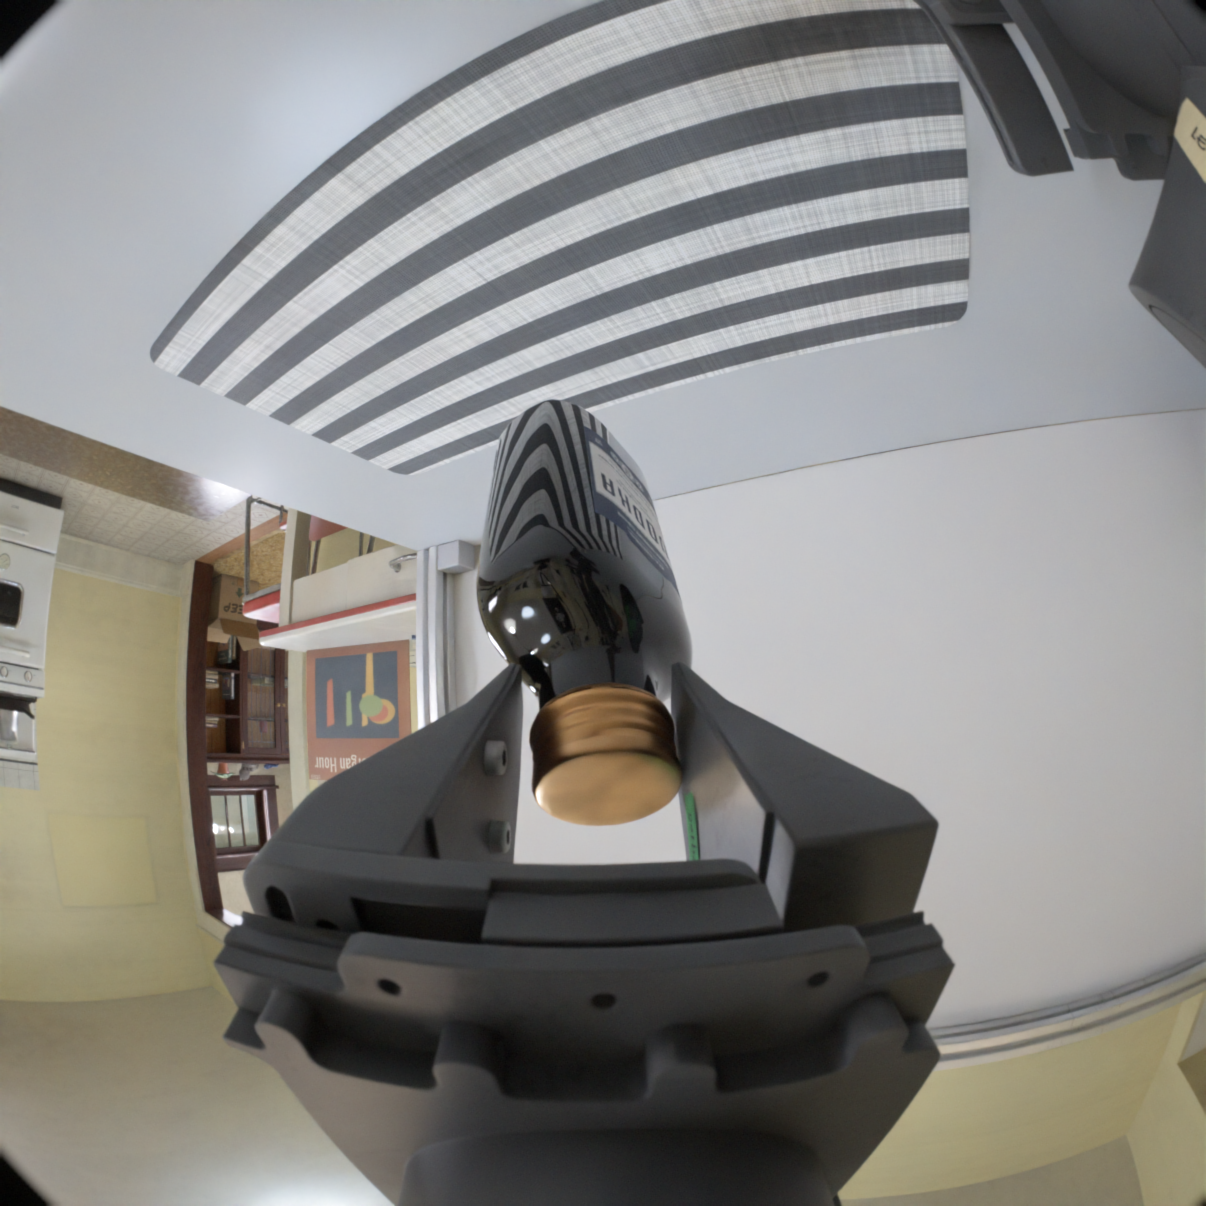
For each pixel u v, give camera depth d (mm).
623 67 176
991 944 450
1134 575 445
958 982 455
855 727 564
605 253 306
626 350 408
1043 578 497
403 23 131
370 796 71
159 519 2158
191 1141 828
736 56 167
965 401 478
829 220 275
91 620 2190
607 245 300
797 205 266
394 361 386
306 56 131
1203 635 391
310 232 246
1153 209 180
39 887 1457
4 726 1396
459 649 800
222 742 3818
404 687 1211
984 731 503
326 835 60
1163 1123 365
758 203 266
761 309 364
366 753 1203
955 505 550
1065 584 484
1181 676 401
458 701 787
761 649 621
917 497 570
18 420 611
